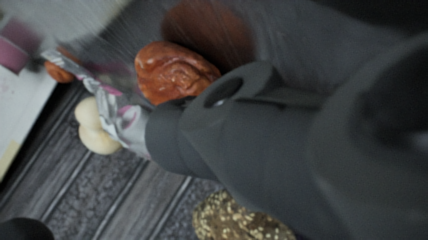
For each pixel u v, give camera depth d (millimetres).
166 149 72
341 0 57
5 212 684
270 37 80
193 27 99
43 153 705
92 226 656
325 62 76
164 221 642
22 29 334
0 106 684
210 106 58
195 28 99
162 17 106
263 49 87
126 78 247
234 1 74
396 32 56
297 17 67
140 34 134
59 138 709
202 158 64
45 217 670
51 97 736
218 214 352
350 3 56
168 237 634
